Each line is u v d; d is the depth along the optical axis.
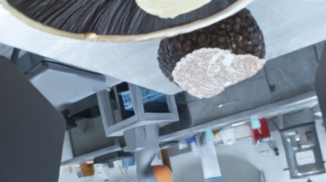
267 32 0.239
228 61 0.167
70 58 0.212
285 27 0.236
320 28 0.252
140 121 1.934
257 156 2.597
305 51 1.836
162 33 0.139
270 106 1.949
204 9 0.131
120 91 2.654
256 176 2.615
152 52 0.232
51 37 0.179
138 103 1.931
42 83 0.447
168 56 0.175
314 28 0.249
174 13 0.103
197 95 0.198
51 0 0.102
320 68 0.064
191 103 2.245
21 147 0.069
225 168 2.748
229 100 2.101
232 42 0.161
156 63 0.257
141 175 2.132
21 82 0.071
